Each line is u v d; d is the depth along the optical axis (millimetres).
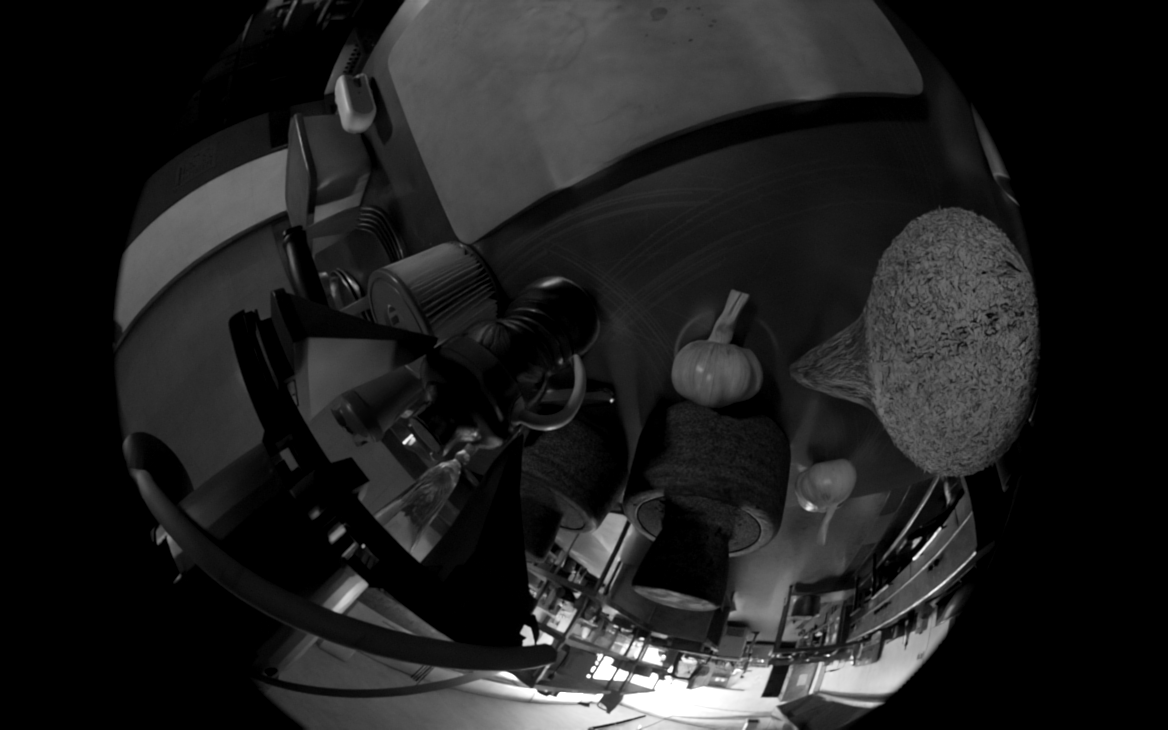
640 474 178
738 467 141
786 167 100
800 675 1674
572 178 147
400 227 265
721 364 133
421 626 1798
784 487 142
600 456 254
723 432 162
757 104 81
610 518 1925
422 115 160
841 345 101
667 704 3511
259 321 59
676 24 70
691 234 146
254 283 983
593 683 1255
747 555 1804
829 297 120
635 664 1417
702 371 137
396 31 119
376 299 202
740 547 157
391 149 211
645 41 83
